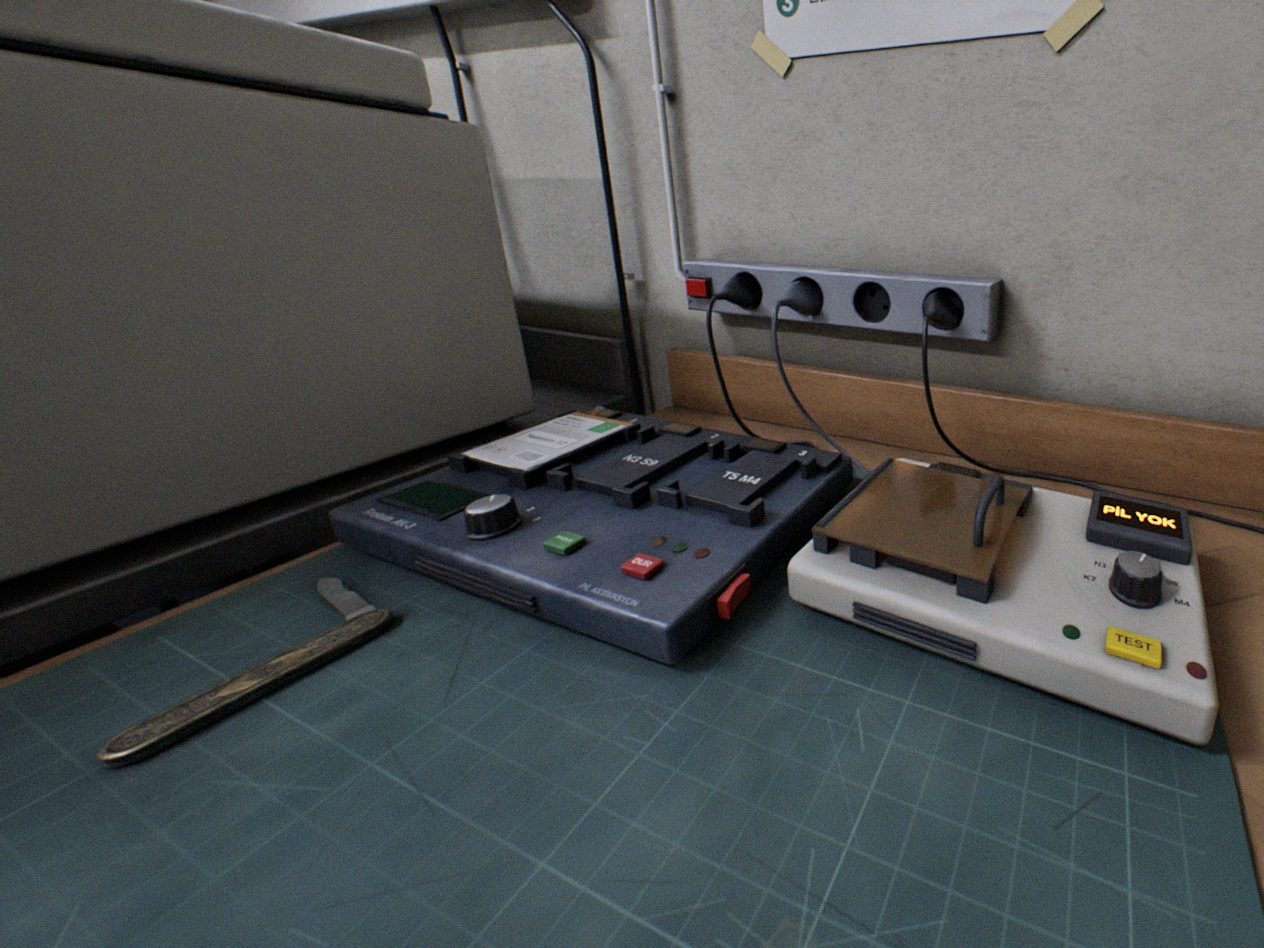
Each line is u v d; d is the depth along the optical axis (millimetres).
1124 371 447
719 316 576
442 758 204
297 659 237
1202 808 196
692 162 538
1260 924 164
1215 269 405
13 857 165
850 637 271
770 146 504
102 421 294
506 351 498
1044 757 214
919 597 257
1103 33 391
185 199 314
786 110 490
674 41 511
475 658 250
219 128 323
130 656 241
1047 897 169
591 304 638
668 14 506
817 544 287
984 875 174
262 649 249
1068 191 426
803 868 174
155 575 310
